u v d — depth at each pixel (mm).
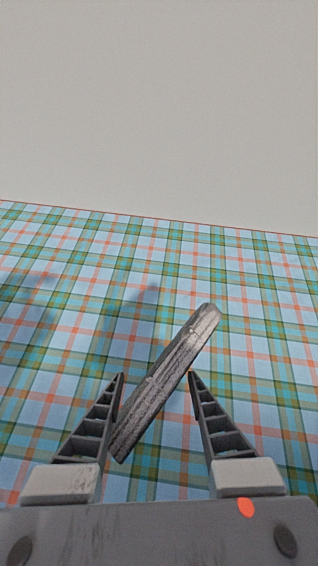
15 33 304
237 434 101
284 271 504
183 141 402
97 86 345
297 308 450
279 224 550
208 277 485
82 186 526
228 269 500
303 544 59
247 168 431
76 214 583
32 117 400
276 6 254
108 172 482
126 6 269
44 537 59
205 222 578
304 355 396
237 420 335
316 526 62
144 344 395
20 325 405
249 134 377
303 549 58
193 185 482
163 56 304
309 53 283
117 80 335
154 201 537
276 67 299
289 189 460
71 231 547
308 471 305
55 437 314
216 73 313
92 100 363
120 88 343
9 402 336
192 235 557
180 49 296
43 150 455
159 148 419
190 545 58
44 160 476
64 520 63
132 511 65
